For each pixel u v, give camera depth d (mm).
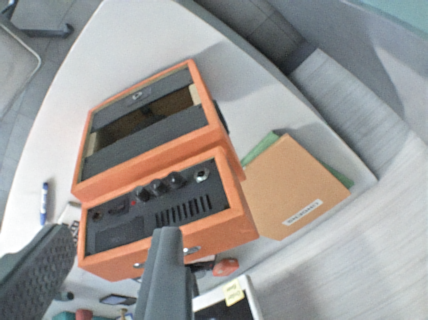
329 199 624
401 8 238
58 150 389
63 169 419
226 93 382
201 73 352
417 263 484
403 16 234
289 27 1047
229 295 561
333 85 909
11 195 434
